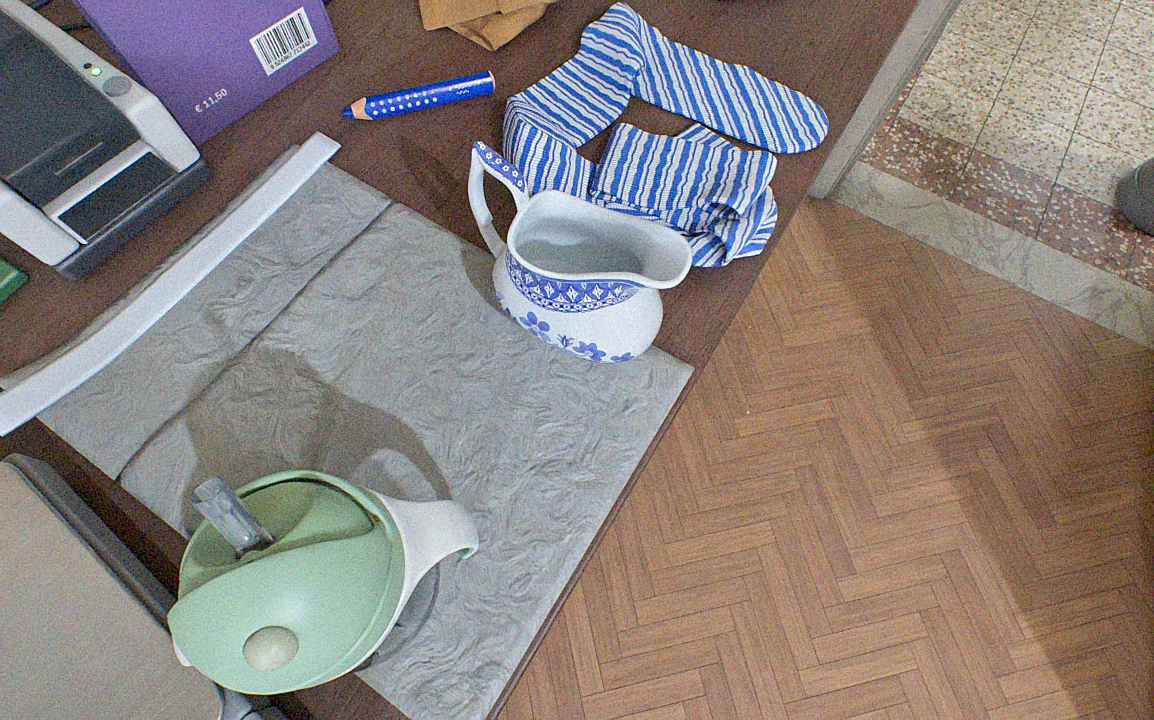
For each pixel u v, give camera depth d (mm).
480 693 298
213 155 444
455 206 428
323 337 379
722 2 530
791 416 1145
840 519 1063
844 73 494
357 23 510
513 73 487
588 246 376
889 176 1406
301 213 421
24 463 311
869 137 1248
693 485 1084
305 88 476
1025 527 1063
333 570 190
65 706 259
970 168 1421
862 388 1172
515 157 418
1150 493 1092
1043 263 1307
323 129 457
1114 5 1691
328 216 420
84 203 361
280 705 294
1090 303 1265
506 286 341
